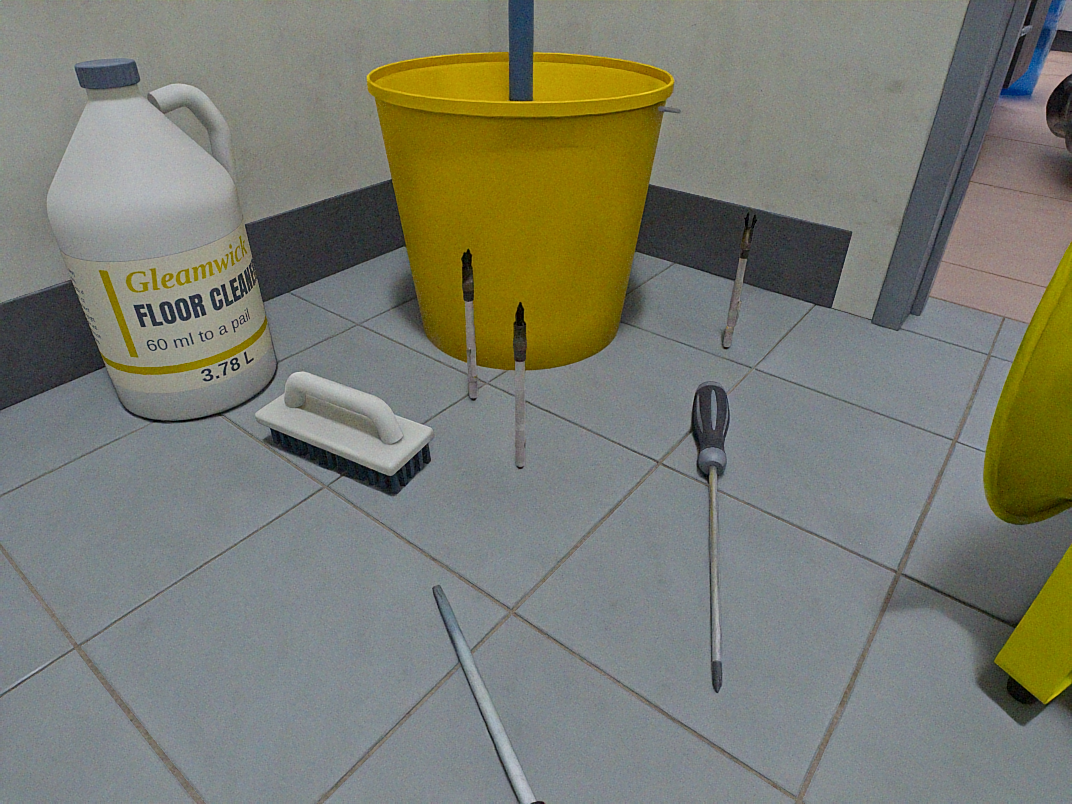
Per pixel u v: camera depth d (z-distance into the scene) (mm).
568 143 556
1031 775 360
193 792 352
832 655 425
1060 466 355
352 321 791
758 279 872
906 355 739
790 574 480
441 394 665
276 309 813
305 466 573
